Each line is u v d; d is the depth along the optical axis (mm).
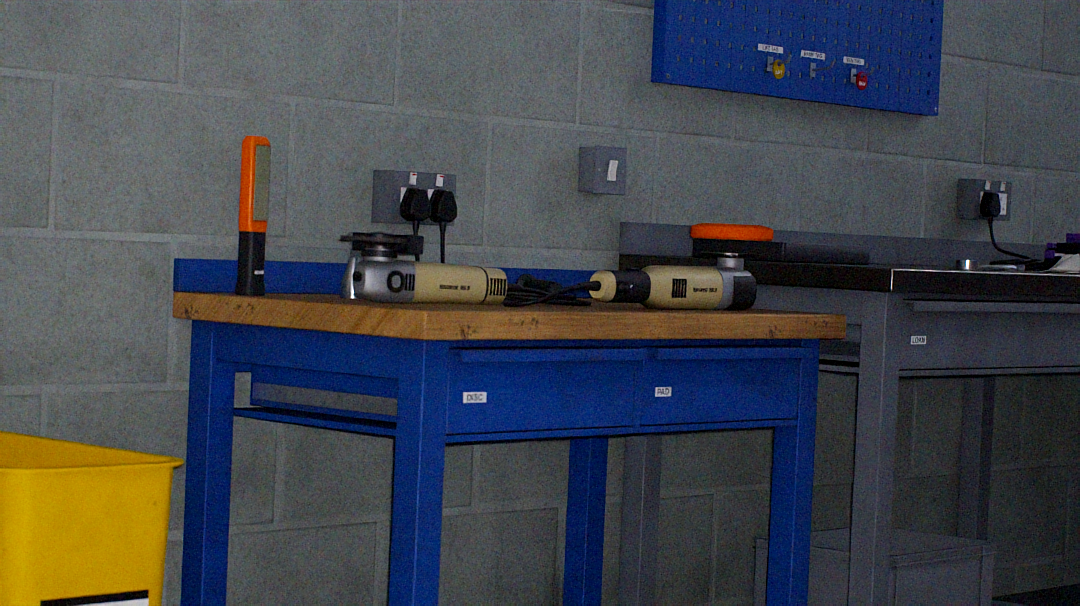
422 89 3896
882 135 4890
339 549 3812
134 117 3462
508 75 4048
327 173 3750
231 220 3609
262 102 3643
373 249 3400
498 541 4091
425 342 3192
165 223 3514
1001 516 5320
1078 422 5554
